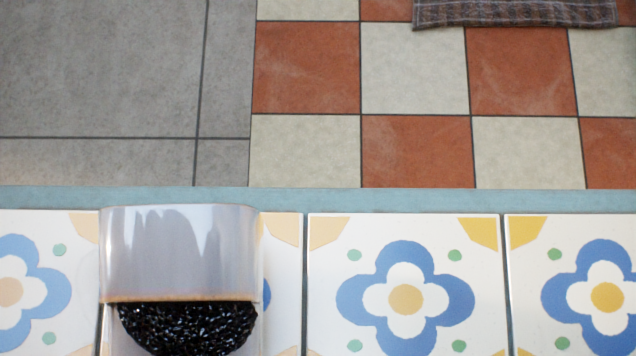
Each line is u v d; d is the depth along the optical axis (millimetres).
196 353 487
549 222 598
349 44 1604
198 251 478
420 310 572
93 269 584
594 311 572
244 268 485
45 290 577
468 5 1630
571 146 1522
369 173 1501
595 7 1630
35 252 587
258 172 1502
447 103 1555
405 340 564
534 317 571
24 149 1519
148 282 474
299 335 566
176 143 1524
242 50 1599
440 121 1541
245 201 608
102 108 1552
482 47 1602
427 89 1567
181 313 483
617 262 585
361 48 1601
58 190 611
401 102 1556
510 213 604
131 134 1531
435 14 1617
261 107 1552
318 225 596
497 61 1590
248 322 490
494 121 1541
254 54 1596
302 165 1507
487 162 1510
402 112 1548
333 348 563
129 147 1521
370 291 577
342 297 576
